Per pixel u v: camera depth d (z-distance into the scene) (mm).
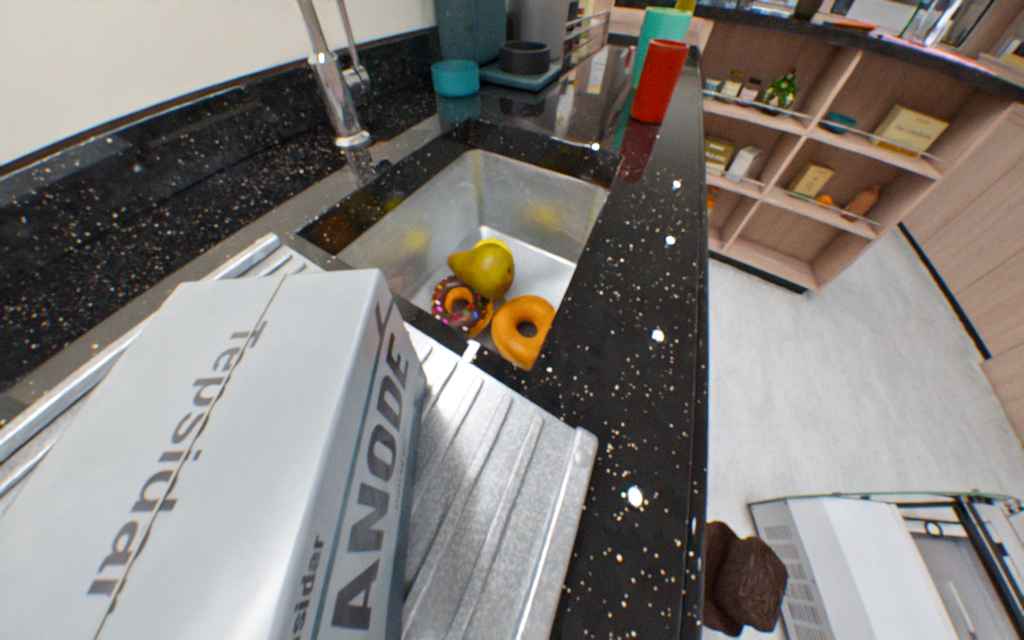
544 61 448
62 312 168
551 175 366
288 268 187
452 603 90
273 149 314
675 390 138
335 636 50
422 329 160
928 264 1592
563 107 401
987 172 1335
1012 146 1218
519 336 312
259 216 230
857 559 584
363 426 66
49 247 196
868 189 1078
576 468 107
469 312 325
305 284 76
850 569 582
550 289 412
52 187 188
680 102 435
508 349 307
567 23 734
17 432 112
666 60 315
